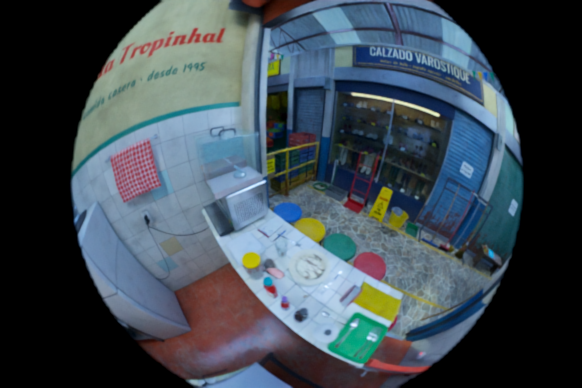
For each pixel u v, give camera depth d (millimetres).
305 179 3314
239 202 835
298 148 2973
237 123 1061
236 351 555
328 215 2509
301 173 3262
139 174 506
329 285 609
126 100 272
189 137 802
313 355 610
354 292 500
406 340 464
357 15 1507
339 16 1786
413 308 835
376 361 154
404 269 1411
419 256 1536
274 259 757
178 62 458
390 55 1365
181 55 440
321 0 269
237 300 1120
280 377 334
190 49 460
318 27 2526
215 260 1363
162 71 403
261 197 964
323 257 763
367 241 1964
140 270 501
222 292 1163
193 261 1118
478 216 934
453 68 594
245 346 640
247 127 1047
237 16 491
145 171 550
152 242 713
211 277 1296
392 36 1704
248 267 546
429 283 1055
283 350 664
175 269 939
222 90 833
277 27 2712
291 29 2837
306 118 3349
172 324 390
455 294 601
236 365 382
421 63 1048
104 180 268
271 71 3313
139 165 498
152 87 409
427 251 1574
